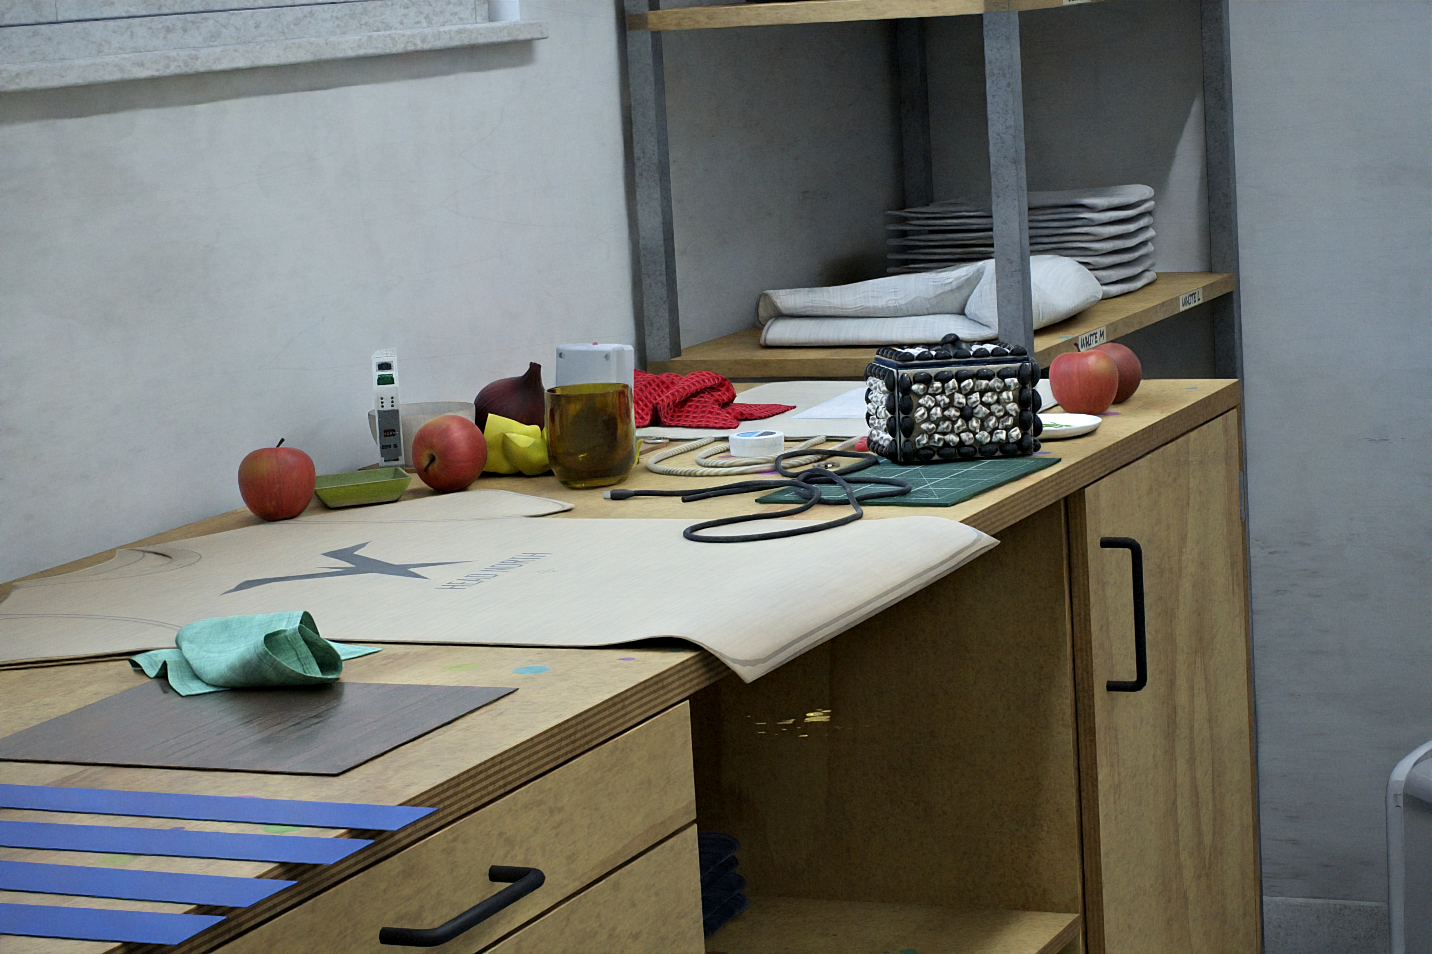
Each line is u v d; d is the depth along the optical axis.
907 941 3.023
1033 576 3.045
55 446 2.809
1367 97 4.328
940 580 3.081
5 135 2.743
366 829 1.866
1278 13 4.357
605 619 2.379
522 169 3.571
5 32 2.802
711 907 3.072
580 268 3.697
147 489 2.933
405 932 1.873
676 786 2.235
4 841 1.861
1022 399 3.017
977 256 4.196
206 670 2.239
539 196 3.607
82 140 2.842
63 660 2.361
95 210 2.860
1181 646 3.300
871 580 2.501
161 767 2.023
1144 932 3.193
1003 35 3.588
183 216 2.983
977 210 4.182
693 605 2.389
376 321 3.293
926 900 3.135
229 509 3.053
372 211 3.285
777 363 3.749
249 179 3.081
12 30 2.810
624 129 3.796
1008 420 3.015
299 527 2.873
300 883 1.802
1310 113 4.361
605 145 3.752
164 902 1.719
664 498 2.935
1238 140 4.404
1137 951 3.173
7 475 2.748
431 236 3.392
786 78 4.217
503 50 3.531
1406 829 4.112
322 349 3.200
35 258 2.782
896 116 4.562
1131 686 3.072
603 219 3.748
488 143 3.502
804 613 2.388
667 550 2.644
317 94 3.190
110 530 2.882
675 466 3.119
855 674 3.128
